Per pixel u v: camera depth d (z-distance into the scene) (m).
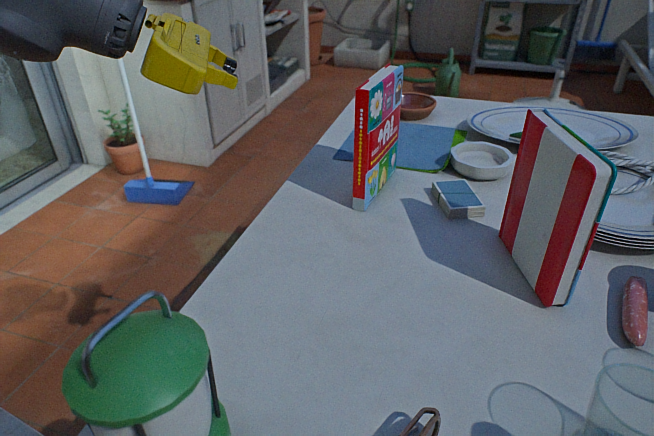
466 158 0.944
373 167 0.783
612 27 3.640
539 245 0.608
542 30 3.752
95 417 0.315
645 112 3.130
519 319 0.593
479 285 0.646
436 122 1.121
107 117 2.351
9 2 0.535
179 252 1.933
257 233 0.754
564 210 0.547
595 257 0.693
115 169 2.545
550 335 0.571
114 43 0.610
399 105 0.840
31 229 2.083
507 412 0.486
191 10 2.192
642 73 2.892
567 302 0.598
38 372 1.444
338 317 0.599
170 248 1.956
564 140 0.547
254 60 2.817
